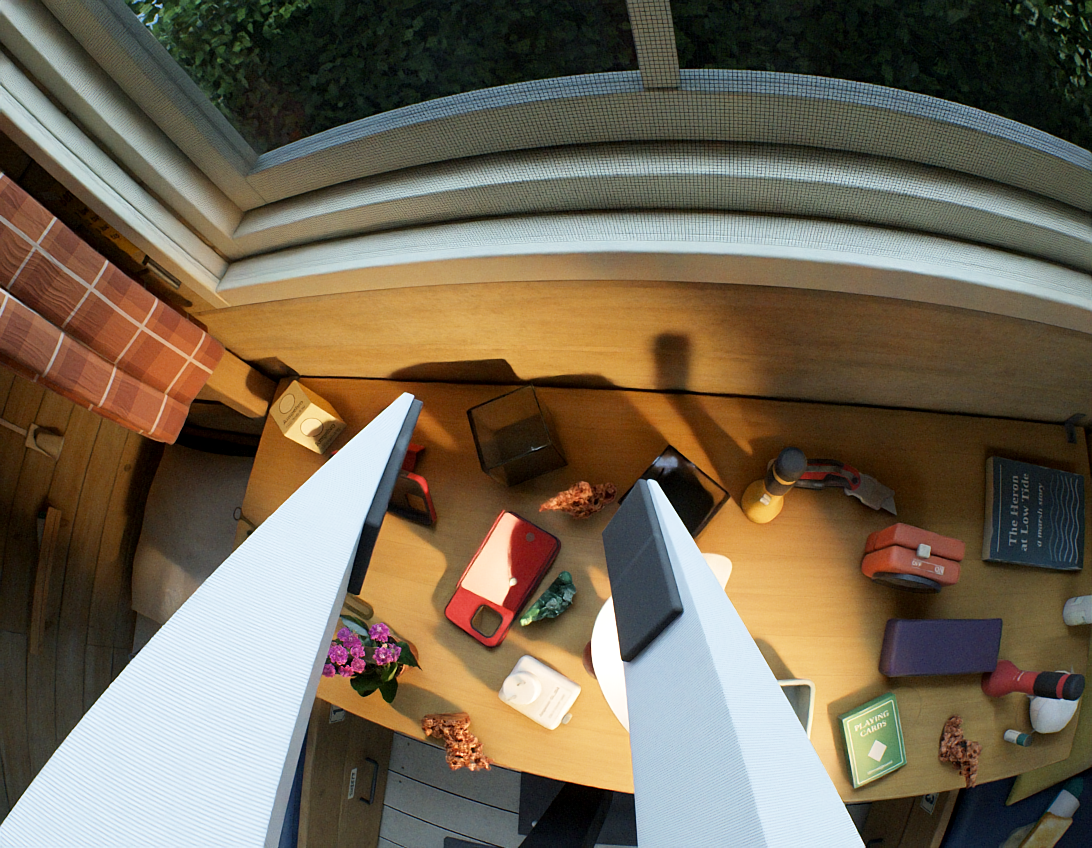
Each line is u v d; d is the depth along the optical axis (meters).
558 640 0.500
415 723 0.502
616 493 0.543
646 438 0.556
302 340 0.623
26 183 0.292
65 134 0.225
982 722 0.301
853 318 0.358
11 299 0.244
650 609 0.072
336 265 0.372
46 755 0.699
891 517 0.436
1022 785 0.349
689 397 0.559
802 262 0.260
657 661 0.068
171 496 1.027
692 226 0.294
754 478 0.503
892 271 0.239
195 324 0.486
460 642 0.528
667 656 0.066
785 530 0.472
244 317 0.578
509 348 0.551
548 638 0.504
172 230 0.368
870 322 0.355
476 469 0.603
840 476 0.455
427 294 0.467
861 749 0.339
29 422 0.864
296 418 0.610
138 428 0.426
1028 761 0.243
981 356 0.338
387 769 1.136
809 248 0.259
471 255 0.330
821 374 0.460
